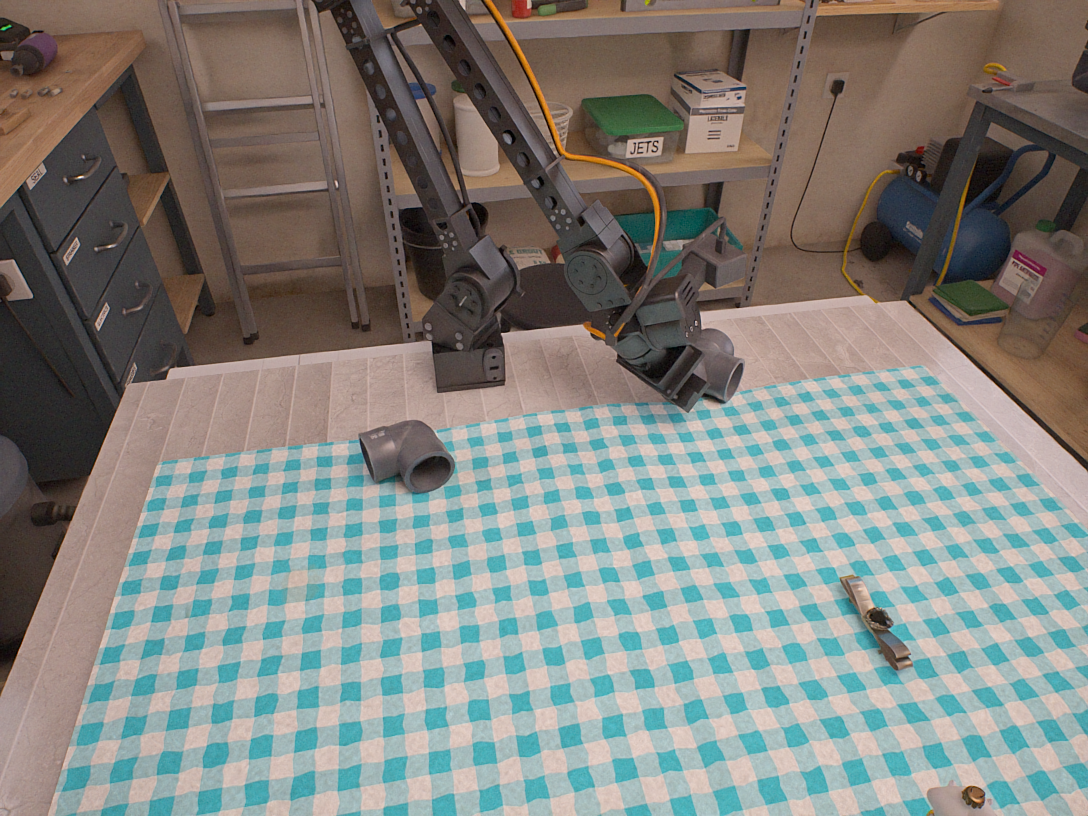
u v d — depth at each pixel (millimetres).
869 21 2291
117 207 1669
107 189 1624
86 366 1479
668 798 563
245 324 2239
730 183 2579
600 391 974
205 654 666
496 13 712
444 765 589
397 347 1058
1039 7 2208
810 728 605
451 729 612
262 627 688
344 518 795
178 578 732
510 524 787
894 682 643
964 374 1003
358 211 2371
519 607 706
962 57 2434
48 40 1607
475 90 737
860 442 890
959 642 675
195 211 2262
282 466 858
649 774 576
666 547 761
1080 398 1818
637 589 723
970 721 610
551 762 589
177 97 2038
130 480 844
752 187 2607
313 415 935
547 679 648
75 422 1566
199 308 2455
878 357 1034
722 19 1805
